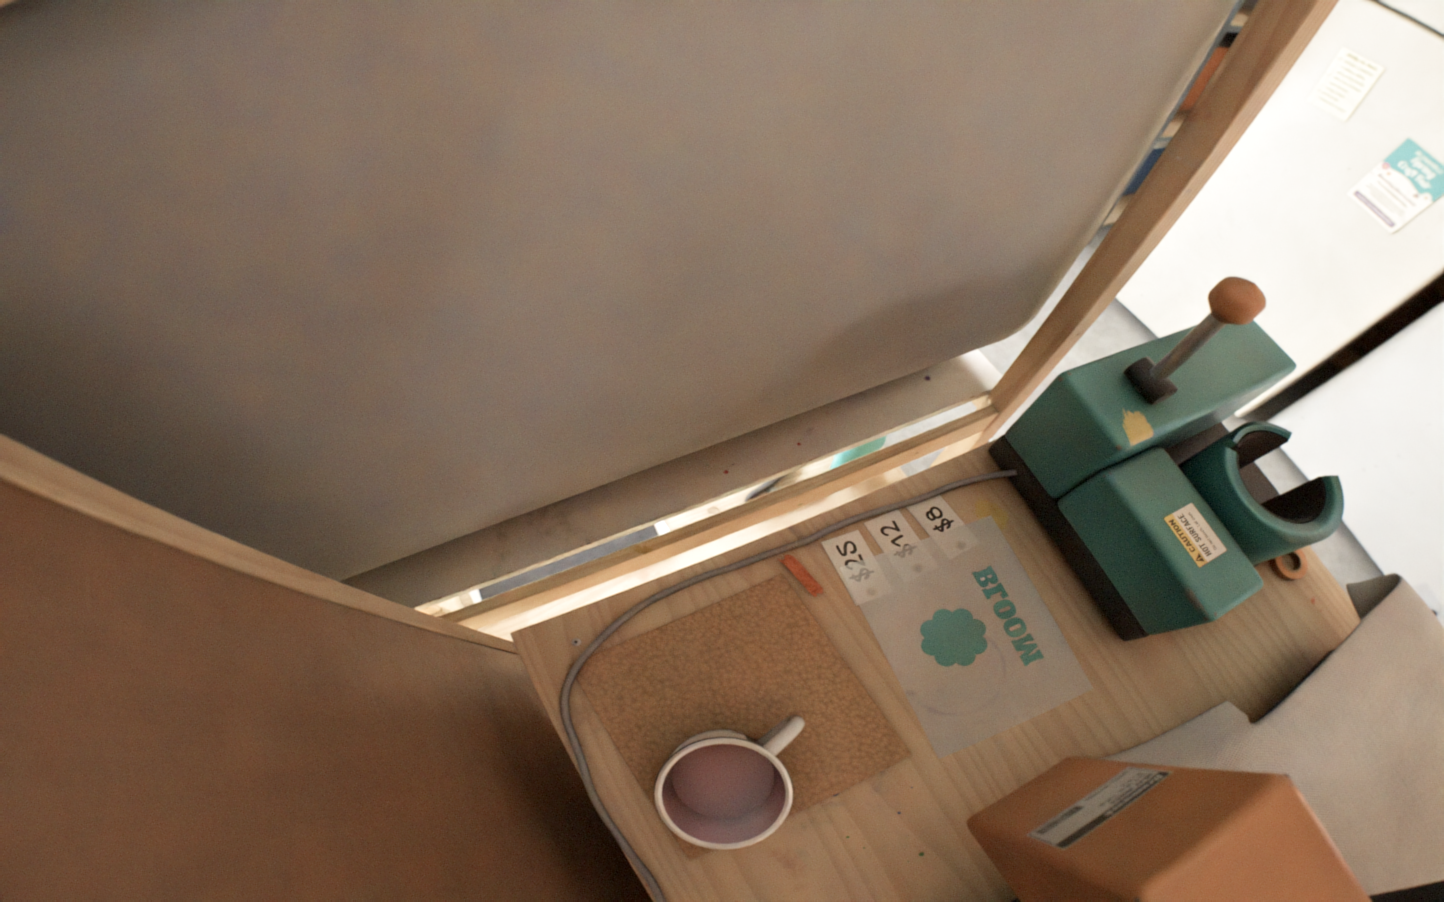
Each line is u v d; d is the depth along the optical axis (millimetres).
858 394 820
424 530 526
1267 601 491
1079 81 332
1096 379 424
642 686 460
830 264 423
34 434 233
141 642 160
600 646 480
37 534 136
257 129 180
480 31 187
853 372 607
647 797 418
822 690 460
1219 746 333
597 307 365
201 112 163
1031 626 488
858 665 473
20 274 169
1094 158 422
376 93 191
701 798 410
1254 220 1178
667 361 451
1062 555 521
